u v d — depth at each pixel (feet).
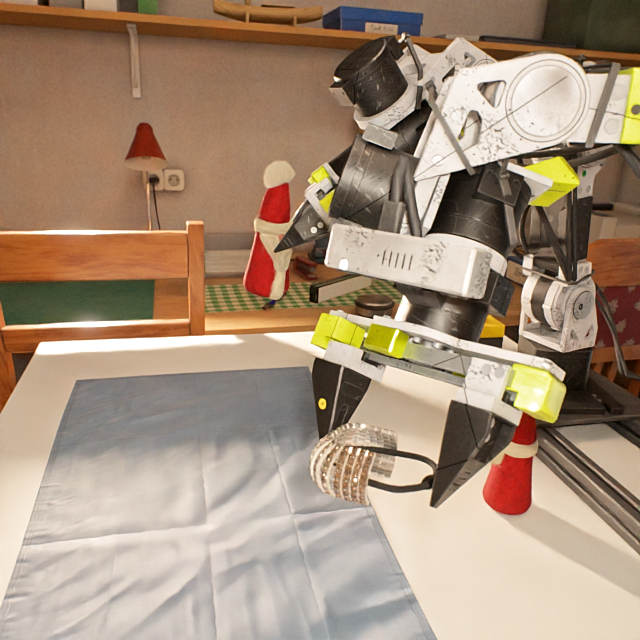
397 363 1.282
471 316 1.190
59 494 2.044
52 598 1.613
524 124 1.093
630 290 4.645
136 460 2.260
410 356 1.225
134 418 2.562
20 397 2.710
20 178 6.175
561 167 1.239
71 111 6.100
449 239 1.205
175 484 2.126
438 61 1.818
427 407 2.781
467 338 1.189
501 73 1.074
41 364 3.062
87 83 6.057
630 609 1.663
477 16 6.853
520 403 1.074
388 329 1.227
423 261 1.027
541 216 2.352
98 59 6.014
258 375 3.027
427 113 1.892
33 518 1.920
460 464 1.066
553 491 2.184
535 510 2.072
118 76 6.108
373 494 2.122
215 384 2.916
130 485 2.107
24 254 3.438
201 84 6.333
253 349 3.373
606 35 6.426
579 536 1.950
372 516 1.997
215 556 1.789
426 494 2.134
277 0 6.263
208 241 6.844
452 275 0.994
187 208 6.704
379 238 1.080
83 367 3.048
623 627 1.602
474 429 1.052
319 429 1.304
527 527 1.983
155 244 3.589
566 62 1.058
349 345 1.301
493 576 1.762
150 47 6.099
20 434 2.408
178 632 1.525
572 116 1.080
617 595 1.711
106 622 1.542
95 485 2.101
